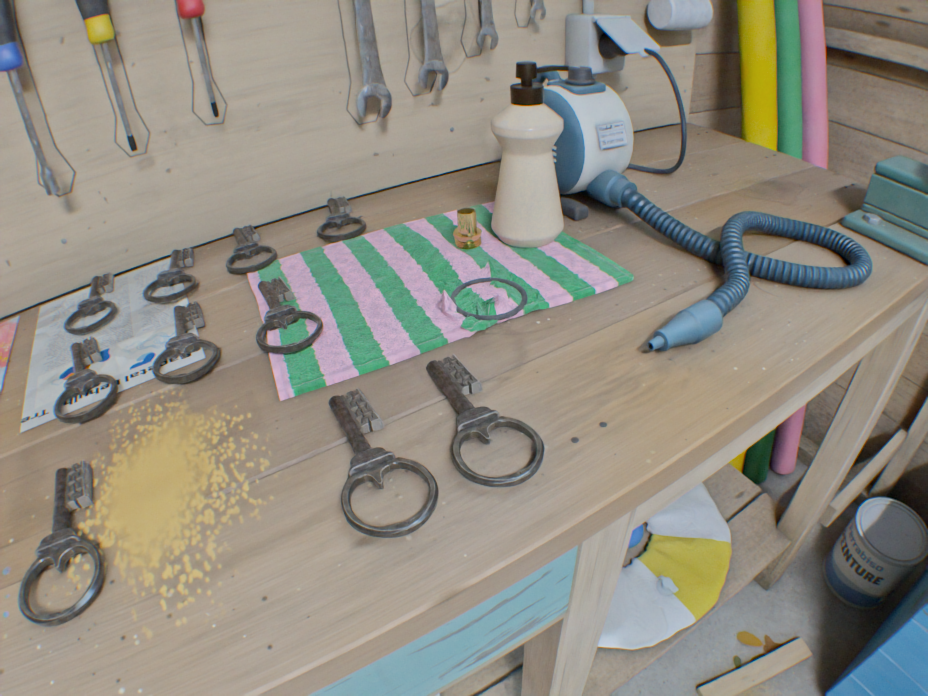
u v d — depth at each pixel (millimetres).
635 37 663
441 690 377
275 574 279
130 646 243
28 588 255
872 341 544
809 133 946
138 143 520
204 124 548
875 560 944
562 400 377
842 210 621
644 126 892
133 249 574
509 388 389
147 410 389
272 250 563
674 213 613
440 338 432
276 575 279
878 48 831
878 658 730
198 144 556
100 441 364
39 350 462
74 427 379
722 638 1026
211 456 350
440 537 296
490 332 444
